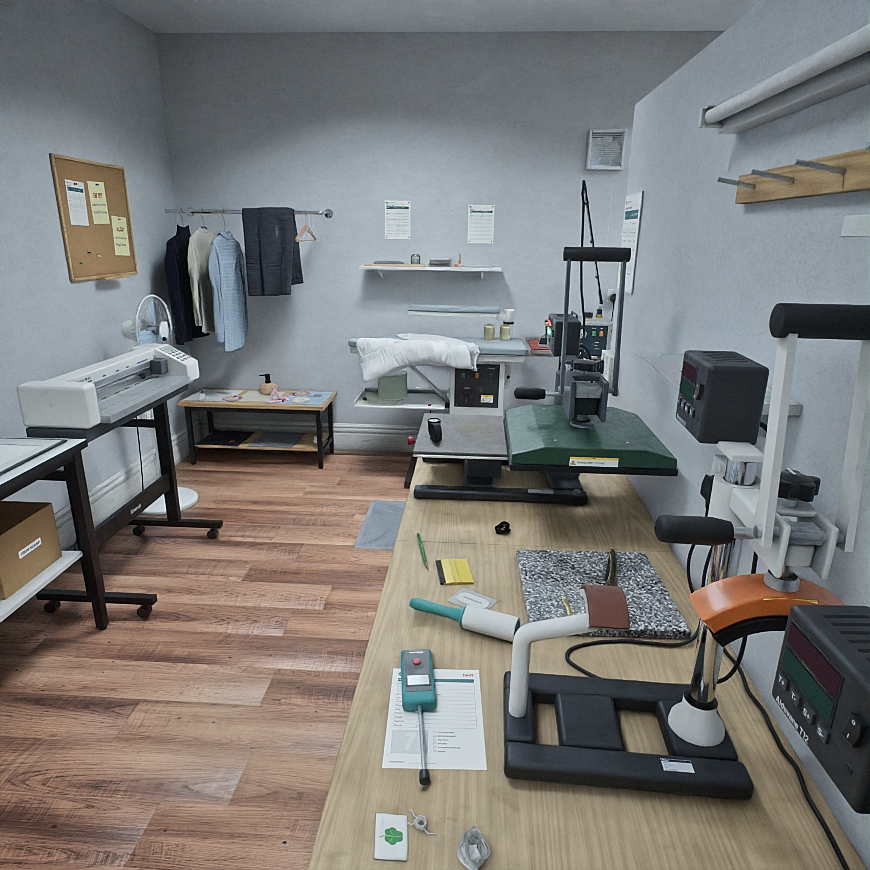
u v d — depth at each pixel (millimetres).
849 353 830
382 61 3817
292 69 3862
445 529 1583
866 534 783
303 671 2278
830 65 779
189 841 1639
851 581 810
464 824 794
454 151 3947
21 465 2024
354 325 4328
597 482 1898
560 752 861
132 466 3718
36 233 2865
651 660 1105
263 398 4226
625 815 809
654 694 972
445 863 744
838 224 865
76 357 3182
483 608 1177
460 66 3799
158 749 1928
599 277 4127
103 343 3410
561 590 1273
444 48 3775
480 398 3810
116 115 3463
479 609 1170
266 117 3955
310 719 2055
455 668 1078
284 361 4439
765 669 1034
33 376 2875
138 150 3697
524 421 1626
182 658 2338
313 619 2584
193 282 3769
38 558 2210
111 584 2818
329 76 3861
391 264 4017
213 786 1802
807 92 882
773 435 604
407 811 810
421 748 891
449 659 1101
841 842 777
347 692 2177
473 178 3989
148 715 2062
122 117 3522
